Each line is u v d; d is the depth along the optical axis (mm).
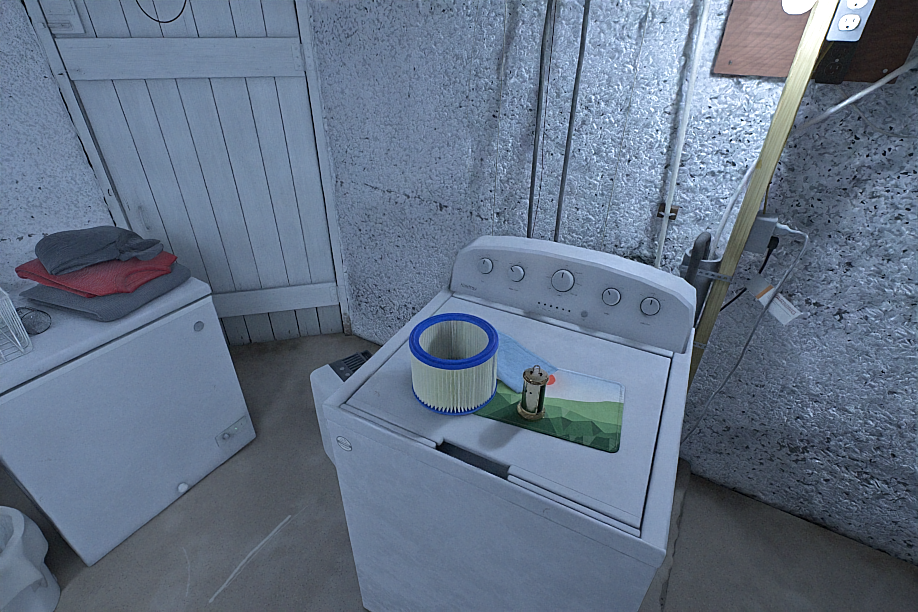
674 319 1127
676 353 1131
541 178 1684
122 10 1814
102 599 1566
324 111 2150
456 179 1952
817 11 968
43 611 1491
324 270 2593
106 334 1453
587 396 997
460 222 2032
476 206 1966
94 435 1517
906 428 1488
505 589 993
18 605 1405
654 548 719
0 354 1338
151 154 2098
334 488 1936
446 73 1754
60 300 1509
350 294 2684
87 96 1932
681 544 1744
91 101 1944
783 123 1082
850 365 1494
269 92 2074
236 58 1962
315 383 1787
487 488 844
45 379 1350
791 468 1762
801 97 1045
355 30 1868
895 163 1218
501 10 1549
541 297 1262
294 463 2041
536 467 845
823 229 1367
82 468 1516
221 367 1865
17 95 1788
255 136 2155
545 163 1710
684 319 1117
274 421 2248
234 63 1970
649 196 1577
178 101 2014
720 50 1276
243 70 1991
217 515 1829
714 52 1309
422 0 1671
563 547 826
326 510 1851
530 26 1526
